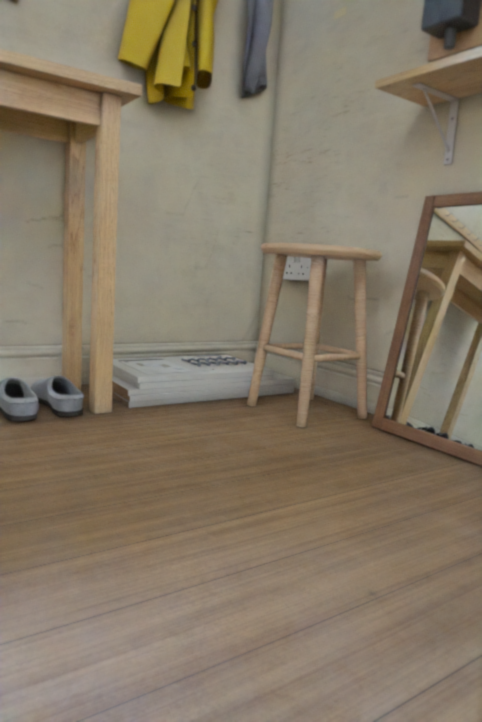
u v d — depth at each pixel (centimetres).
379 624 58.9
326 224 166.8
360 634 57.0
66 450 106.2
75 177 143.3
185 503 86.1
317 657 53.1
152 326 175.3
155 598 60.9
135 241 166.9
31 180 146.9
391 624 59.0
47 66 109.2
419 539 79.2
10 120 133.2
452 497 95.8
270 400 159.5
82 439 113.4
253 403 150.4
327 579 67.2
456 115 127.5
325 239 167.4
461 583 68.1
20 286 150.4
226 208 182.8
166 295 176.1
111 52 152.5
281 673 50.6
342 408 155.8
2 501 82.2
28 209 147.9
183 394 149.1
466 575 70.1
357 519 84.6
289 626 57.6
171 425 127.8
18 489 86.8
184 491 90.7
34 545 70.3
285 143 181.6
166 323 178.0
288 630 56.9
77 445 109.5
